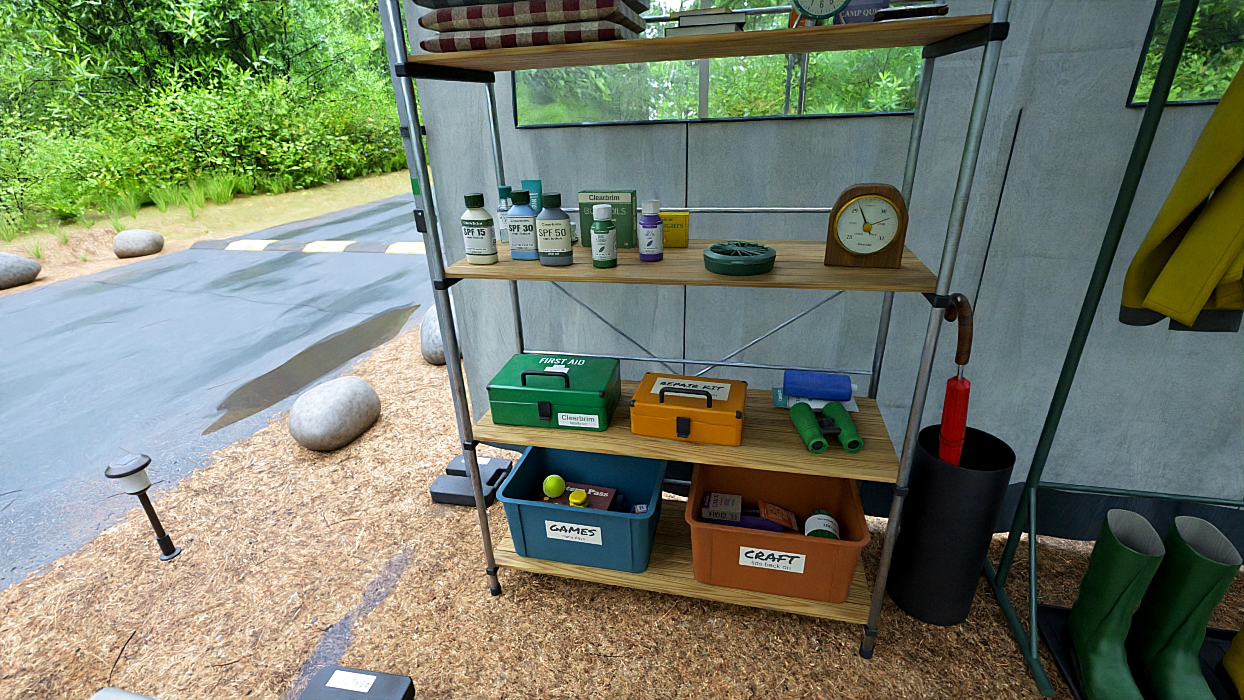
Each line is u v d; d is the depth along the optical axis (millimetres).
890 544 1190
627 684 1299
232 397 2743
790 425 1337
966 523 1271
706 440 1273
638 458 1651
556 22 981
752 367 1485
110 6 8346
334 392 2275
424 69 1064
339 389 2293
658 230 1170
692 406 1259
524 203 1202
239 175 9128
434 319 2992
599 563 1474
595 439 1314
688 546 1547
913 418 1065
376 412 2433
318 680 1226
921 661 1323
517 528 1483
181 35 9148
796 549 1297
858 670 1308
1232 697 1214
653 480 1666
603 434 1333
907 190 1223
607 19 969
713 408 1247
